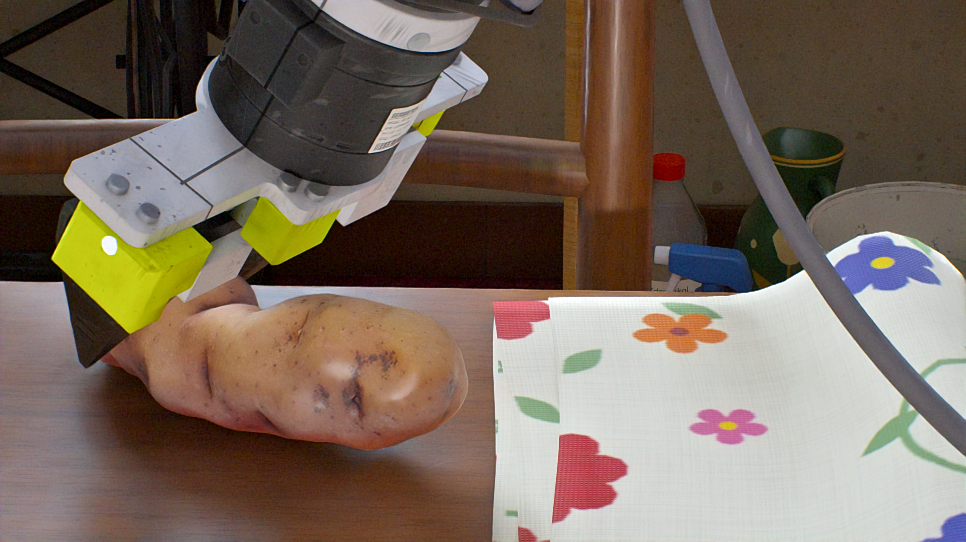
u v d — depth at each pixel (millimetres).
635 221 835
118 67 2145
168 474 638
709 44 507
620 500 613
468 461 645
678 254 2056
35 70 2490
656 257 2066
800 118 2474
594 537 596
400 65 584
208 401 649
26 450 651
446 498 626
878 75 2450
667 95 2470
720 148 2493
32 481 635
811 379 667
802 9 2423
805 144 2353
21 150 857
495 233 2539
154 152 584
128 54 1985
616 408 661
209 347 646
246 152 603
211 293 661
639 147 827
